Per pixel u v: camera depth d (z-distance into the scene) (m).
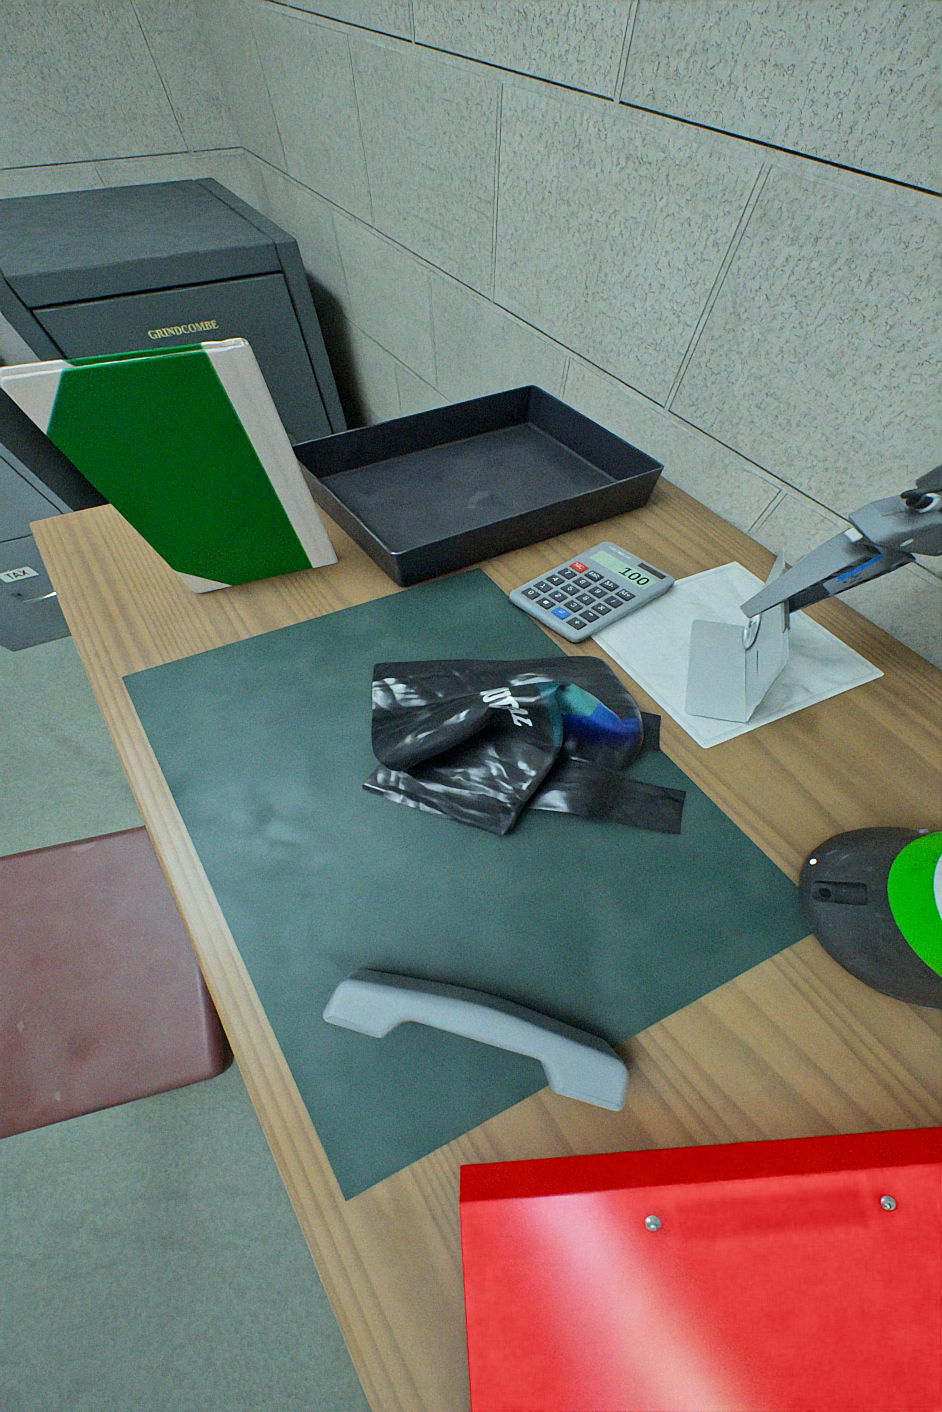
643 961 0.315
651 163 0.410
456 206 0.616
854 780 0.384
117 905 0.573
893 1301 0.227
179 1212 0.777
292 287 0.918
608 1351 0.218
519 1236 0.232
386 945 0.318
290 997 0.303
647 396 0.541
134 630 0.449
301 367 1.044
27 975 0.536
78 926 0.561
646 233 0.445
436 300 0.758
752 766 0.388
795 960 0.319
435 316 0.784
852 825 0.365
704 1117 0.278
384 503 0.538
